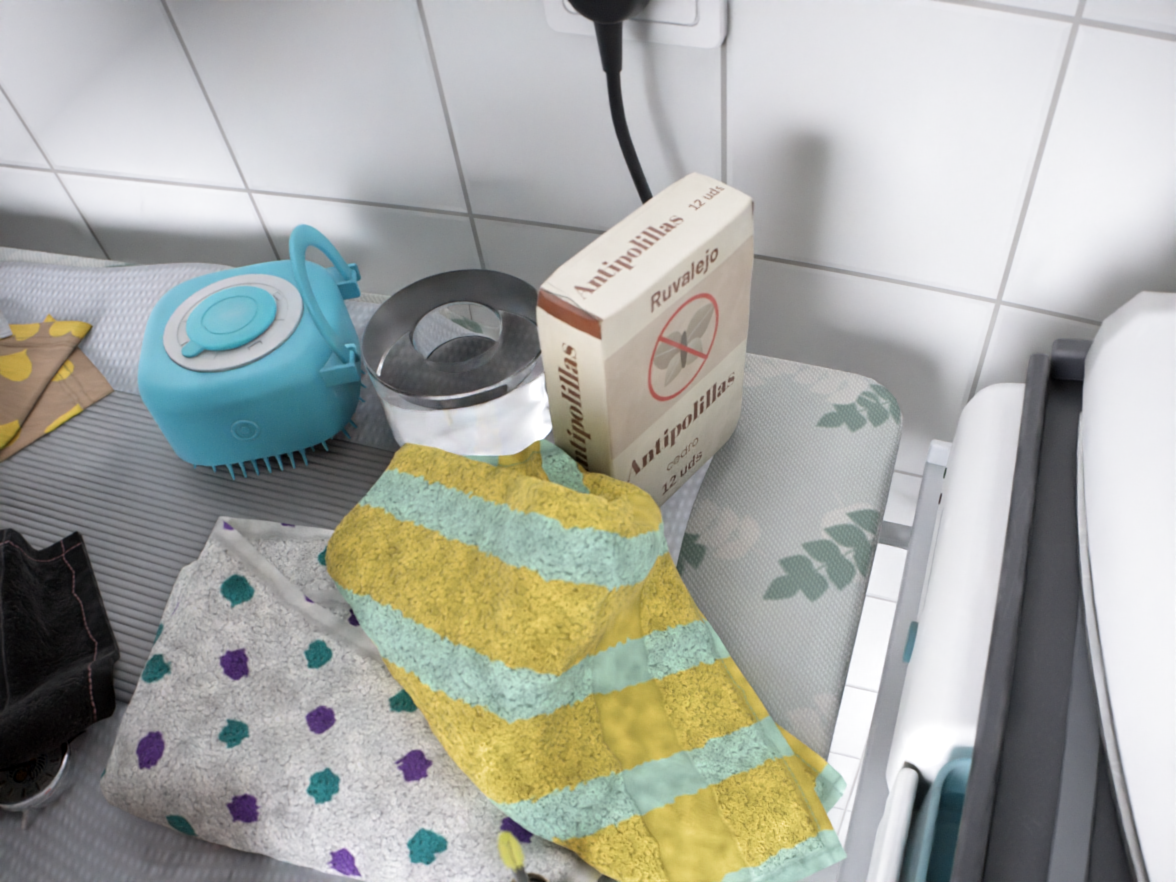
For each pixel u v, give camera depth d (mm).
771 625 428
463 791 360
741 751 387
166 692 369
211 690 374
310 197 551
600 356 339
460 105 473
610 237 347
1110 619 308
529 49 437
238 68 481
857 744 1006
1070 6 360
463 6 425
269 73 480
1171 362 314
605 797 360
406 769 361
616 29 379
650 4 394
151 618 432
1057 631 342
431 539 368
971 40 383
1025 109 402
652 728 385
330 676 384
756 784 379
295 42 460
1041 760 320
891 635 457
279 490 464
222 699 374
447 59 451
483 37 437
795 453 472
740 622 429
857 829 414
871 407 485
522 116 471
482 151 496
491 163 502
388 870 355
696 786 373
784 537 449
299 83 482
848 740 1004
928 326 526
